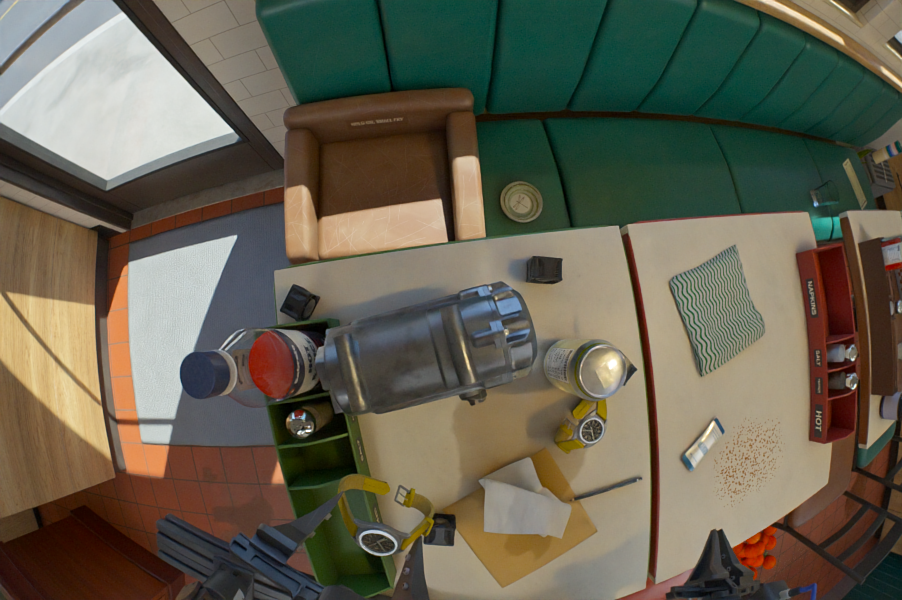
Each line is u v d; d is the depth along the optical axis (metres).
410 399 0.338
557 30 0.535
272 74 0.688
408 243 0.669
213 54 0.567
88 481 0.868
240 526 1.112
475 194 0.628
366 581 0.393
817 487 0.418
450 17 0.500
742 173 0.794
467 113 0.622
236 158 1.109
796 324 0.460
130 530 1.085
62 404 0.848
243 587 0.356
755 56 0.526
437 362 0.320
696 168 0.791
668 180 0.787
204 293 1.214
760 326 0.442
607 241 0.475
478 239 0.475
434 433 0.445
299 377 0.319
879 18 0.278
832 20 0.395
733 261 0.469
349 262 0.471
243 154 1.097
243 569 0.377
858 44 0.406
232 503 1.124
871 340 0.450
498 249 0.473
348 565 0.415
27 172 0.644
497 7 0.499
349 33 0.502
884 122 0.591
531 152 0.795
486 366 0.318
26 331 0.728
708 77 0.619
